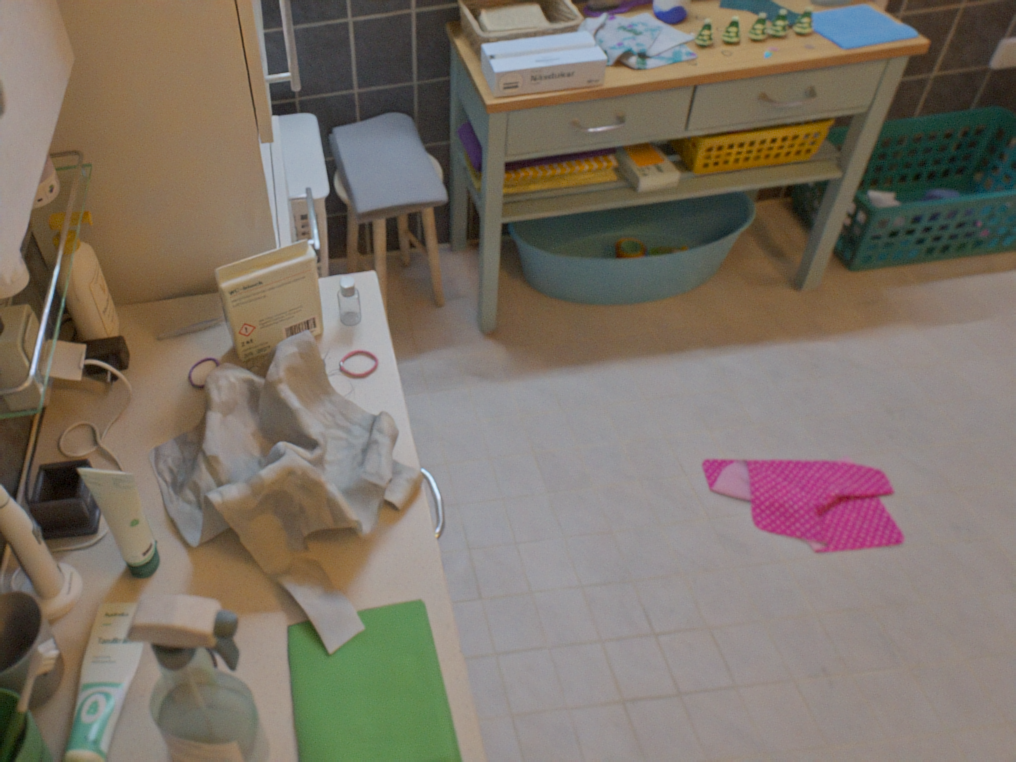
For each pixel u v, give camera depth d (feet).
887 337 6.608
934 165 7.735
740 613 5.119
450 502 5.884
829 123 6.150
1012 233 6.985
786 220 7.764
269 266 3.279
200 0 3.068
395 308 7.414
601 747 4.653
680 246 7.624
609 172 6.448
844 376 6.367
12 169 2.049
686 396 6.367
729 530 5.525
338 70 6.696
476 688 4.945
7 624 2.571
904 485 5.649
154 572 2.809
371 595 2.676
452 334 7.099
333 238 7.812
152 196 3.610
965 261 7.143
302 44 6.524
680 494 5.755
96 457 3.209
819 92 5.786
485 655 5.081
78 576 2.800
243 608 2.689
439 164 7.373
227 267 3.238
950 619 4.979
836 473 5.735
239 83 3.297
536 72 5.458
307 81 6.735
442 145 7.247
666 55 5.706
